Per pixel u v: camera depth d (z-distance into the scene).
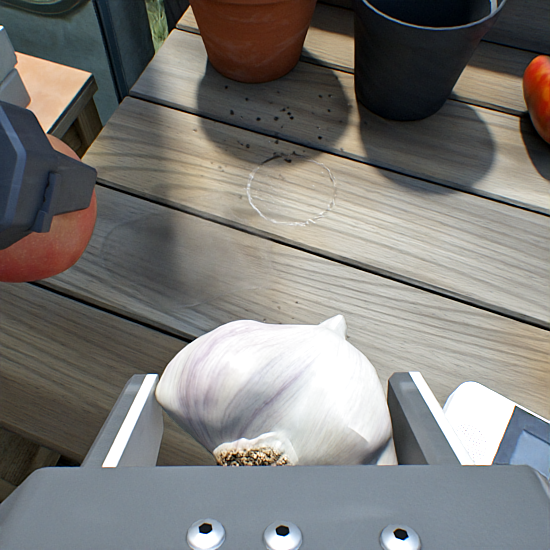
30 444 1.140
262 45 0.532
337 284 0.466
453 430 0.133
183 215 0.503
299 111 0.564
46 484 0.100
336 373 0.147
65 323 0.451
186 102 0.572
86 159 0.536
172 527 0.091
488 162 0.529
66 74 0.806
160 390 0.158
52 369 0.432
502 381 0.423
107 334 0.446
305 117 0.560
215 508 0.094
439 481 0.099
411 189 0.514
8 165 0.192
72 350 0.440
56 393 0.423
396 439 0.155
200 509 0.094
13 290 0.467
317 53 0.606
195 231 0.494
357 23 0.498
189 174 0.526
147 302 0.460
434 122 0.555
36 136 0.205
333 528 0.090
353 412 0.141
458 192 0.512
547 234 0.488
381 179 0.520
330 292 0.462
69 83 0.796
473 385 0.399
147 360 0.435
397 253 0.480
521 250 0.480
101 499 0.097
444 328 0.445
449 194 0.511
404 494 0.096
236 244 0.487
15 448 1.136
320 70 0.593
